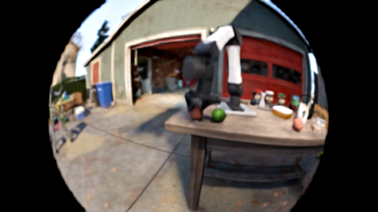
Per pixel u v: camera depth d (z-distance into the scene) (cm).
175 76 892.2
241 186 93.9
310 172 67.0
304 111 41.3
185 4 216.8
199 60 33.1
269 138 34.9
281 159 120.9
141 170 115.0
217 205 76.6
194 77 33.3
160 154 146.0
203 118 51.2
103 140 163.5
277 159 123.1
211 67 36.3
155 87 654.2
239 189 90.6
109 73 367.7
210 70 36.7
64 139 132.5
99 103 366.9
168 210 72.0
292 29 134.3
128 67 337.1
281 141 33.5
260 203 68.1
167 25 254.5
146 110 333.8
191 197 65.7
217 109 44.5
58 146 101.0
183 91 733.1
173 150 155.9
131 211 63.9
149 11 248.6
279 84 227.8
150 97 537.6
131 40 298.9
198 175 56.4
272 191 76.8
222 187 95.9
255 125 43.9
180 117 51.9
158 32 268.1
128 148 152.3
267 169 109.8
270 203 63.2
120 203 68.5
